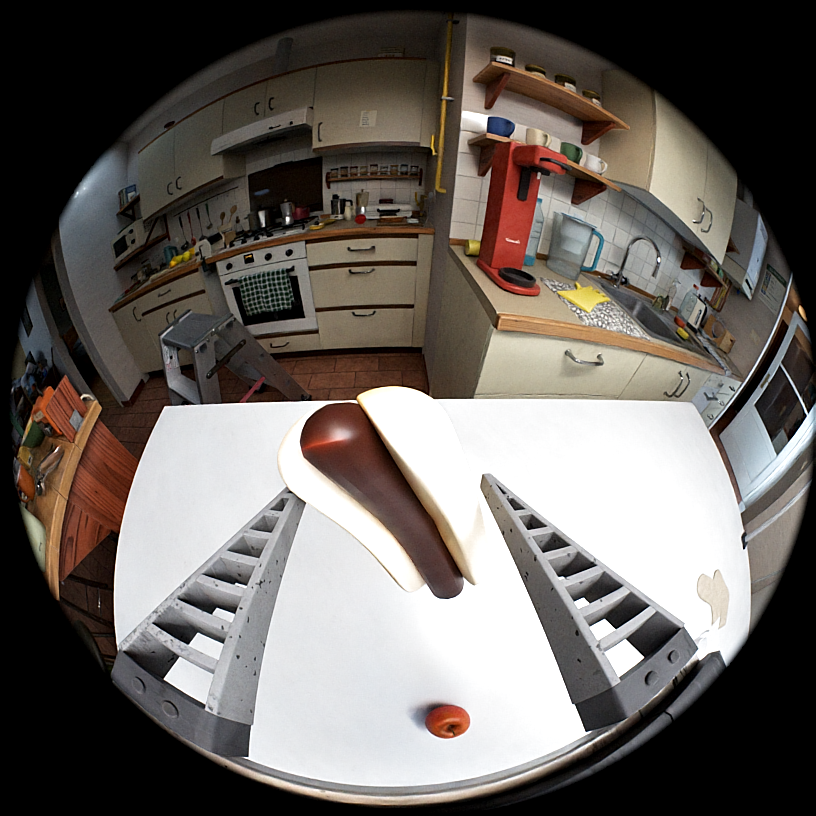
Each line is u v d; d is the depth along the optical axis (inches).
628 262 33.41
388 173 47.95
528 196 18.72
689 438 20.28
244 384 62.47
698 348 27.30
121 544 9.46
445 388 42.79
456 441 3.24
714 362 25.40
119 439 45.23
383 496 3.28
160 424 18.09
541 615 2.14
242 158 33.30
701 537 11.86
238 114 17.07
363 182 49.38
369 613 11.44
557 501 16.20
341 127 28.99
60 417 5.83
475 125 18.66
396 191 52.47
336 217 50.36
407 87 21.24
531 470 17.83
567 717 5.08
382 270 51.04
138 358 54.21
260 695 6.25
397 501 3.49
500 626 10.92
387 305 57.93
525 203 19.42
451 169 27.08
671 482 16.53
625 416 21.92
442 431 2.84
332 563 13.20
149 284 37.37
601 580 2.12
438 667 9.32
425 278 53.25
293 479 2.95
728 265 19.05
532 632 10.42
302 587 11.97
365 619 11.17
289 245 43.30
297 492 3.04
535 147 11.62
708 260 21.18
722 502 13.60
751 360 23.83
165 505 13.27
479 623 11.14
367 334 63.84
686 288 33.84
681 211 13.08
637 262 32.85
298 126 24.83
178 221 41.13
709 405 36.18
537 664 8.83
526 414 21.29
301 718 5.76
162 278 38.01
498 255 24.48
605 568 2.15
